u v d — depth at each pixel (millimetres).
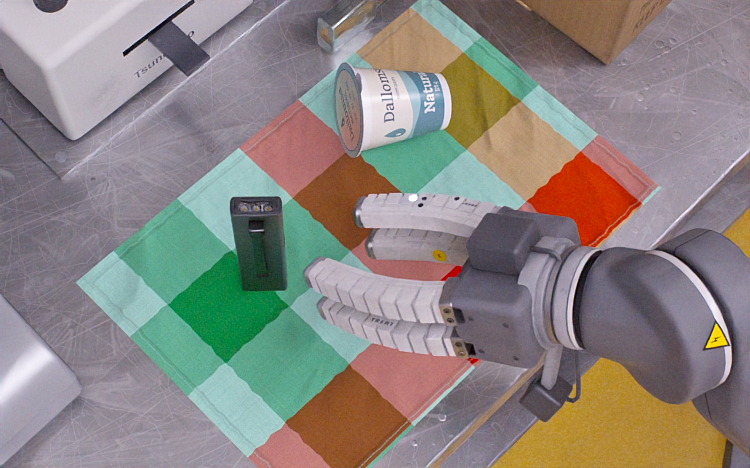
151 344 998
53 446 964
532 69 1110
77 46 964
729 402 777
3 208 1041
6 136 1067
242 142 1072
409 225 893
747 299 740
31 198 1046
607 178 1068
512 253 790
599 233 1048
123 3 977
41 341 937
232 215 891
